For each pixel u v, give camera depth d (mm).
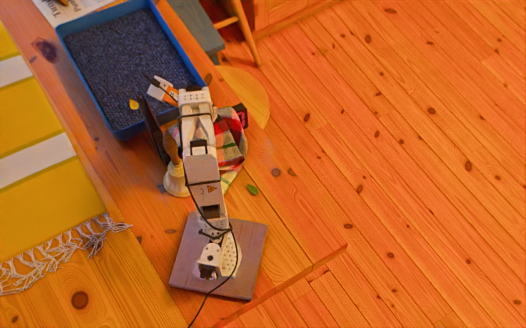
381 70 2157
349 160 1972
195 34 1598
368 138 2017
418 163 1976
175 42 1167
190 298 959
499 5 2320
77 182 1049
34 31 1206
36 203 1027
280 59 2164
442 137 2029
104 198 1038
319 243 1014
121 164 1072
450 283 1779
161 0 1262
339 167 1958
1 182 1043
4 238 994
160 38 1187
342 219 1868
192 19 1623
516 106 2099
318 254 1004
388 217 1877
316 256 1002
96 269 976
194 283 952
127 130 1063
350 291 1755
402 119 2058
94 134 1100
